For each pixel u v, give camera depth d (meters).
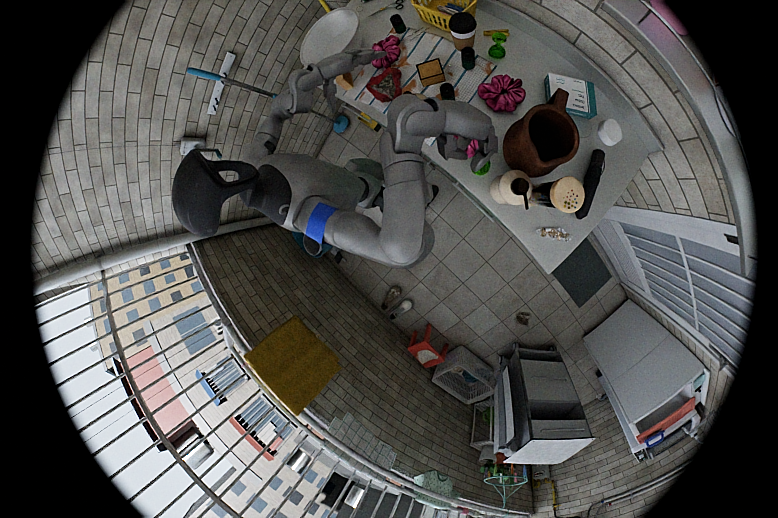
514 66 0.292
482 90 0.333
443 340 1.578
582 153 0.293
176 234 0.794
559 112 0.190
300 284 1.397
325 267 1.720
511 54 0.282
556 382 0.835
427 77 0.353
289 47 0.620
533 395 0.801
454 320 1.484
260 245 1.372
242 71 0.547
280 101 0.331
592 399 1.065
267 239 1.467
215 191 0.184
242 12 0.301
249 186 0.244
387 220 0.237
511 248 1.173
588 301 0.992
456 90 0.369
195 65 0.339
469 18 0.217
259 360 0.494
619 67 0.126
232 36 0.366
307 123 1.189
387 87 0.379
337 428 0.629
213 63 0.400
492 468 0.733
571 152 0.198
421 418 1.100
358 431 0.668
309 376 0.568
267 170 0.317
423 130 0.208
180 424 0.323
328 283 1.604
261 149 0.348
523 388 0.877
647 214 0.319
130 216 0.434
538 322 1.202
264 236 1.464
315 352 0.662
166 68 0.240
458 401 1.402
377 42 0.388
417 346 1.421
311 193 0.325
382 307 1.651
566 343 1.127
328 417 0.802
